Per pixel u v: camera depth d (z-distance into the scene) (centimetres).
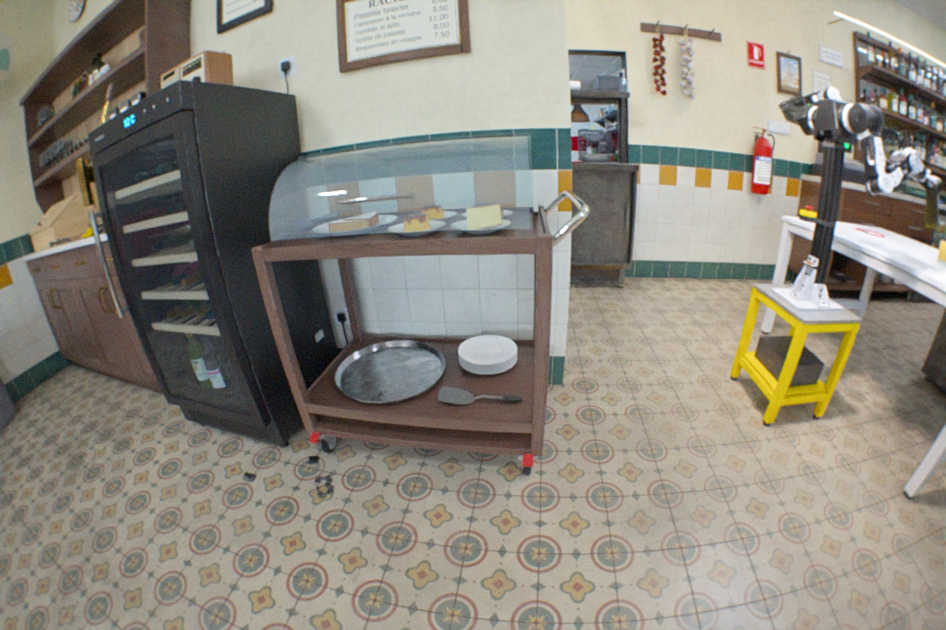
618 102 234.6
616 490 98.2
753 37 182.6
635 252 266.1
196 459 110.6
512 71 108.9
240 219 96.7
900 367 116.8
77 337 146.3
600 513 91.2
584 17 204.8
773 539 68.2
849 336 90.1
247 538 82.8
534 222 102.0
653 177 242.0
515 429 98.0
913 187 183.2
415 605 69.0
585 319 211.1
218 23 108.1
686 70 197.8
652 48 199.6
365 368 130.0
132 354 135.0
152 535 75.4
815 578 52.3
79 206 144.4
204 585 65.1
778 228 235.2
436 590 73.0
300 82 119.0
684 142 227.6
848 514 64.3
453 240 79.7
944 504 46.0
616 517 89.0
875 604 36.5
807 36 168.2
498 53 107.0
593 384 151.3
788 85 188.8
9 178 114.0
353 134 125.0
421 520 93.9
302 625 60.9
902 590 34.5
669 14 191.5
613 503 93.8
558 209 125.1
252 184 100.6
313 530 88.7
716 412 123.1
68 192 157.8
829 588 47.8
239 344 97.6
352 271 147.1
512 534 88.1
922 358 116.7
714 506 84.7
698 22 188.9
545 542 84.6
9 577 36.4
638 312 214.8
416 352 139.6
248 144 96.3
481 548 84.5
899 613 29.9
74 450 100.3
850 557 52.2
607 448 115.5
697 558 70.8
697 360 159.0
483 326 147.6
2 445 86.3
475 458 117.0
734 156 222.8
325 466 113.7
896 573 39.7
